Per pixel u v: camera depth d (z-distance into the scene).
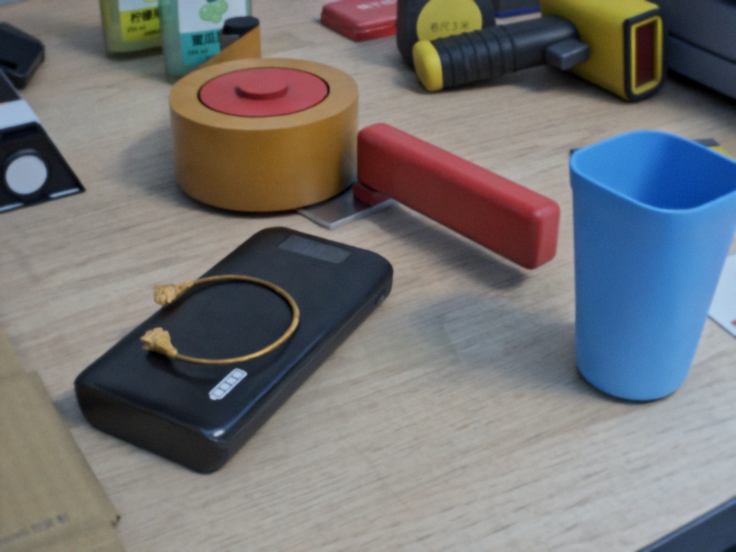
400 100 0.739
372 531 0.395
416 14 0.760
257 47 0.714
